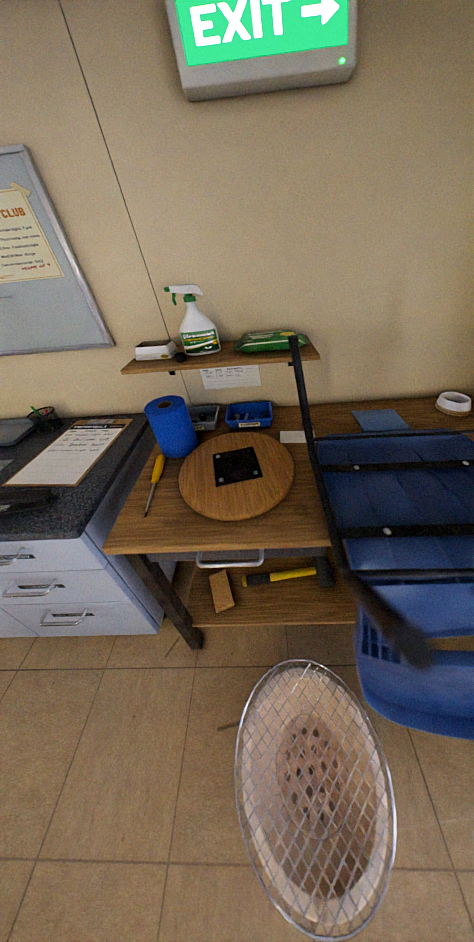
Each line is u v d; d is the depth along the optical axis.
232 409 1.002
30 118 0.637
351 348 0.917
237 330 0.890
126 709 0.797
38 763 0.722
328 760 0.603
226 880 0.565
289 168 0.678
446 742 0.695
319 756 0.652
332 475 0.687
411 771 0.662
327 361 0.942
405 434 0.701
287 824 0.538
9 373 0.981
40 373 0.979
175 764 0.701
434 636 0.446
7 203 0.710
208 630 0.950
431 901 0.530
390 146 0.655
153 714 0.783
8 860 0.605
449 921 0.513
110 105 0.624
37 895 0.568
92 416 1.063
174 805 0.648
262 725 0.685
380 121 0.633
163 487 0.710
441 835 0.588
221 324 0.881
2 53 0.585
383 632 0.176
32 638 0.974
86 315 0.858
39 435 0.970
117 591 0.746
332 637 0.903
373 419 0.893
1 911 0.557
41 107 0.627
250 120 0.634
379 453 0.735
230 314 0.864
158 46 0.578
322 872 0.493
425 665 0.148
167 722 0.767
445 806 0.617
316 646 0.886
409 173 0.680
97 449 0.857
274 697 0.722
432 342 0.903
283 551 0.620
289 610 0.866
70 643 0.951
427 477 0.641
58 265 0.784
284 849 0.545
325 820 0.578
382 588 0.474
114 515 0.754
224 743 0.725
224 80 0.559
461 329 0.880
